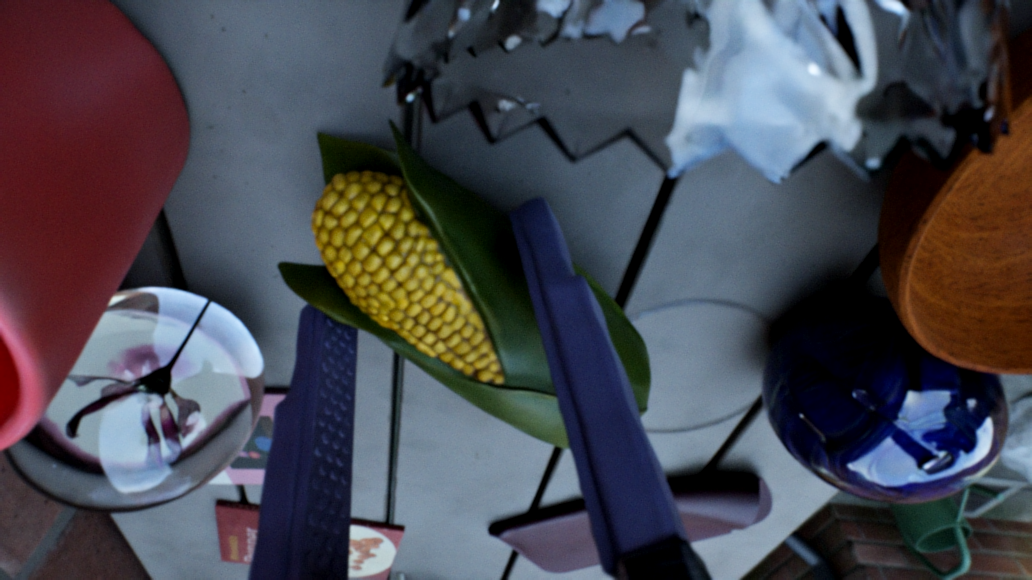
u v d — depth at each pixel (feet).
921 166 0.426
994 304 0.574
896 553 5.619
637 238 0.642
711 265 0.668
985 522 6.152
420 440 0.919
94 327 0.404
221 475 0.969
